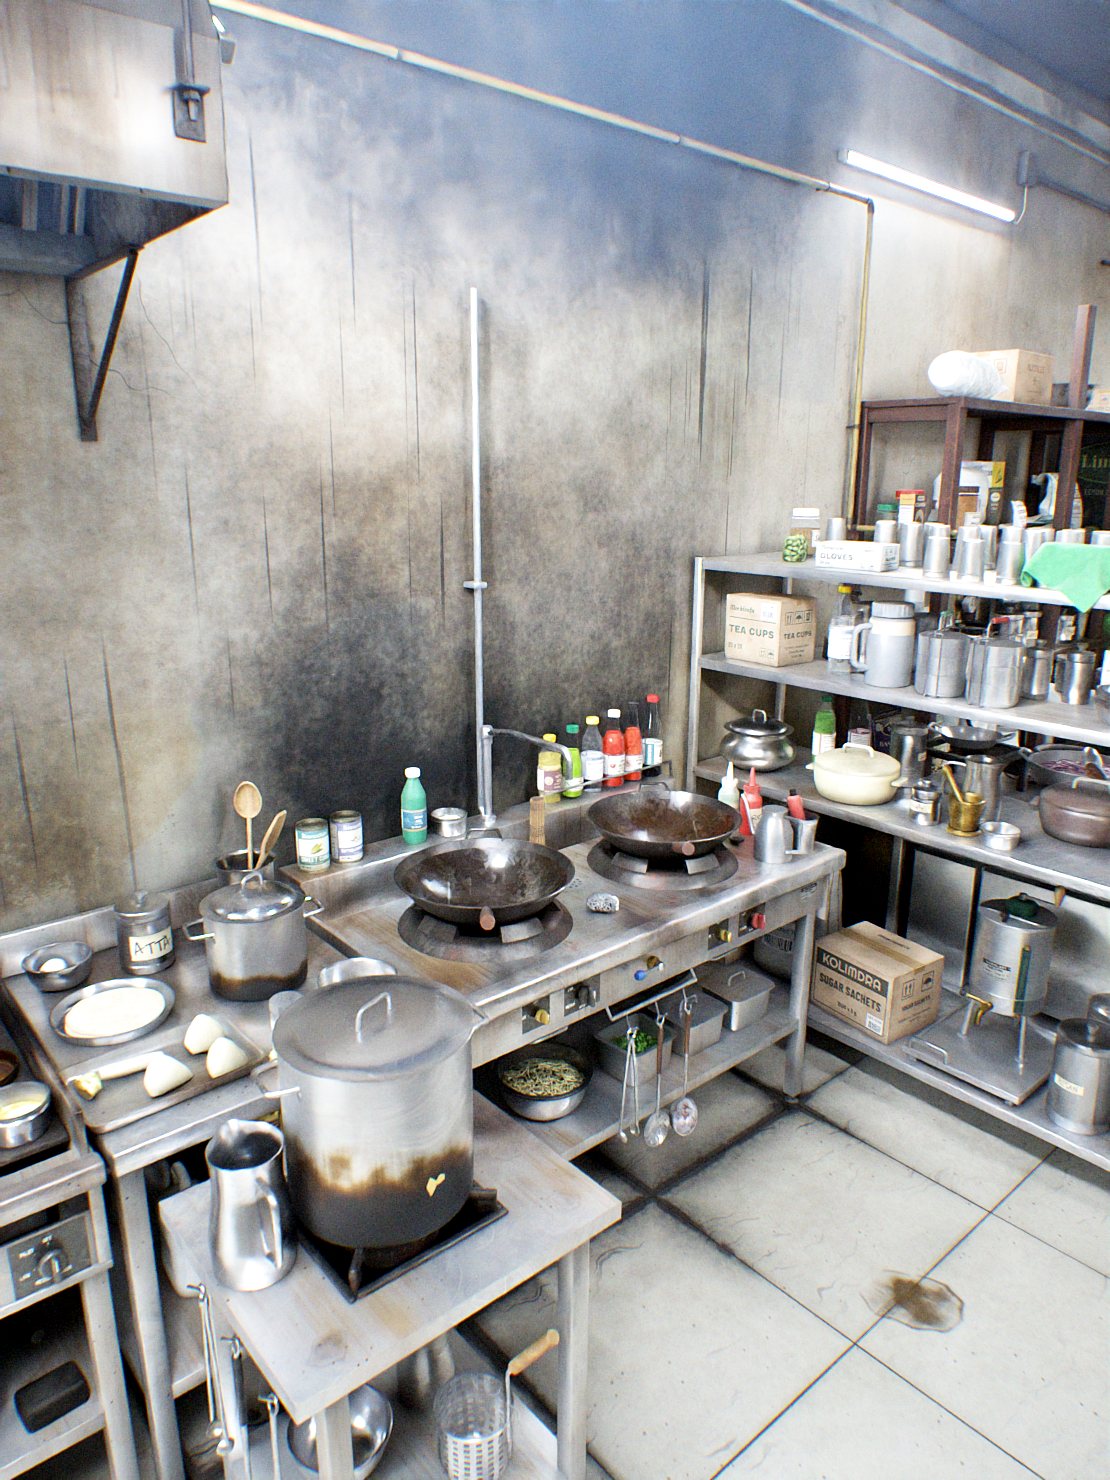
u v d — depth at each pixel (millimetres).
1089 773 2833
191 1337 1752
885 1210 2484
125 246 1595
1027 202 4037
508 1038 2039
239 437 2126
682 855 2463
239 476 2143
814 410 3386
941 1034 2899
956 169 3663
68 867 2067
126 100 1243
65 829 2049
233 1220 1308
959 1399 1963
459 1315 1321
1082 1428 1896
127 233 1642
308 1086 1308
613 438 2819
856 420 3477
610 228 2665
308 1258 1392
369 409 2312
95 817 2084
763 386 3192
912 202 3524
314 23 2007
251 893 1934
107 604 2017
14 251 1687
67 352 1878
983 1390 1982
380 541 2399
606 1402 1962
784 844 2594
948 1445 1867
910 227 3544
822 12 3036
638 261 2748
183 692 2156
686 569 3122
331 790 2445
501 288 2480
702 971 3073
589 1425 1913
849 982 2992
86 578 1981
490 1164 1587
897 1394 1976
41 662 1957
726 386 3075
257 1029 1823
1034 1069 2724
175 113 1280
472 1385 1665
